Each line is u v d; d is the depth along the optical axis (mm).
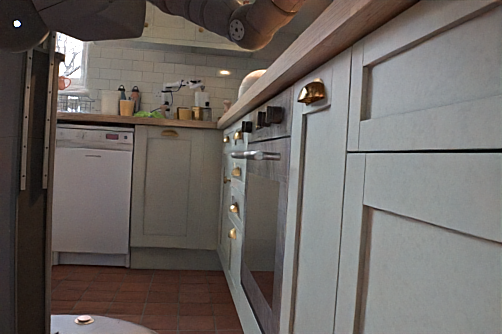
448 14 332
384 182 433
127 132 2379
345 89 557
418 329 365
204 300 2016
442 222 329
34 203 852
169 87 2713
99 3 456
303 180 763
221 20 843
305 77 756
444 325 328
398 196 402
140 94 2939
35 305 863
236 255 1636
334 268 561
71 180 2338
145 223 2422
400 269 404
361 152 543
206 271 2542
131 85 2927
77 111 2413
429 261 356
